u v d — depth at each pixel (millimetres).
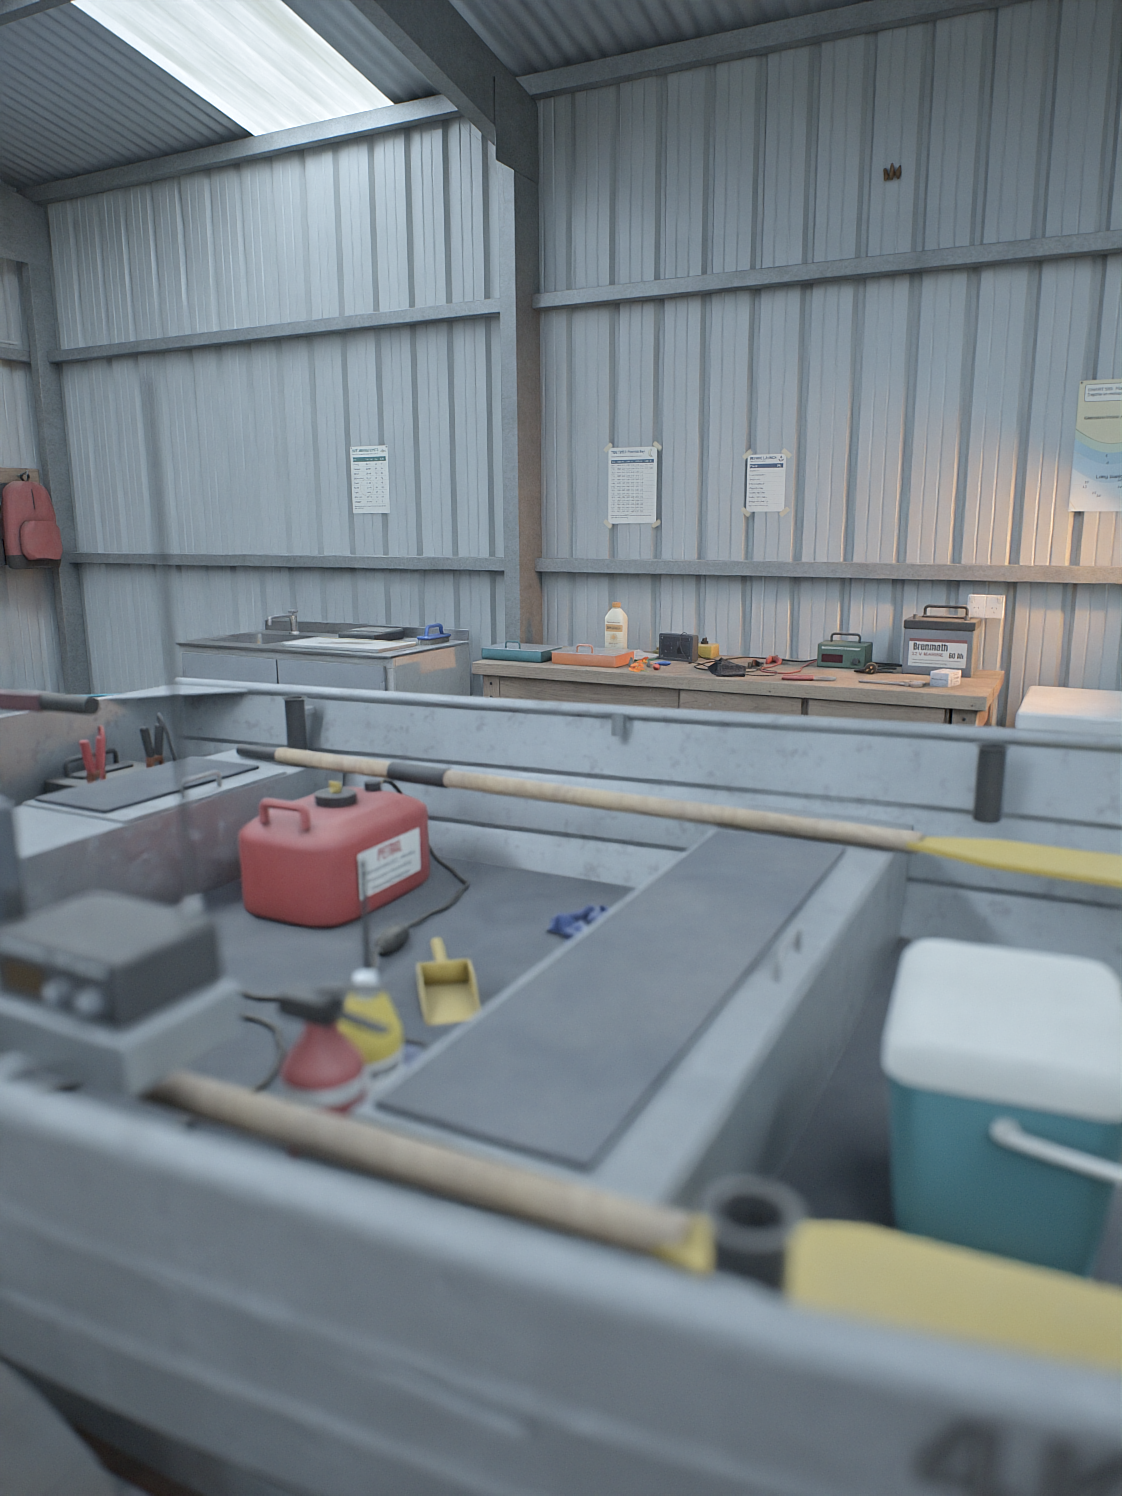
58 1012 848
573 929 1901
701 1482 606
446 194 4332
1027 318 3467
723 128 3773
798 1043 1249
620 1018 1153
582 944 1355
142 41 4021
